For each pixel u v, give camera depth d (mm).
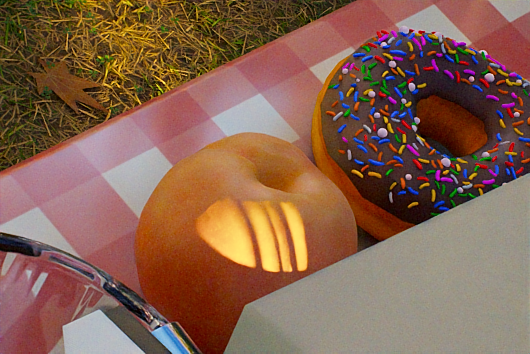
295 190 513
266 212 490
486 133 614
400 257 57
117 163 582
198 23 1953
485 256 55
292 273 491
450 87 619
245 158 513
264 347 54
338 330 53
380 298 54
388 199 575
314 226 495
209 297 493
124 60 1862
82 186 569
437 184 575
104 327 126
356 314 53
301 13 2039
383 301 54
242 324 57
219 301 492
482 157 597
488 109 617
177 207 499
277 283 490
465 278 53
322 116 597
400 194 573
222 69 637
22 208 553
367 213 588
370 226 591
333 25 675
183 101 614
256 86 635
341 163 583
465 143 628
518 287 51
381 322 52
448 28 704
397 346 50
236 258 487
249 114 624
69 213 559
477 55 629
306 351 52
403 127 589
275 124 626
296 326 54
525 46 717
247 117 622
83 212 562
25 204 555
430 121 630
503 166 592
